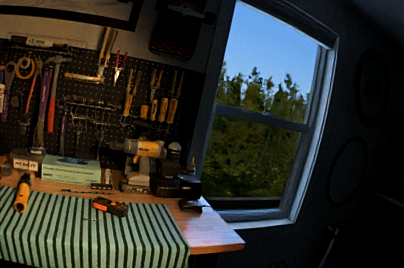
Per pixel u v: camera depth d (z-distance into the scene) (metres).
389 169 2.396
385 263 1.781
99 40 0.986
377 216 1.901
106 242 0.559
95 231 0.596
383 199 1.882
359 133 1.889
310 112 1.731
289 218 1.784
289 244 1.812
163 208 0.852
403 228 1.735
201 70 1.209
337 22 1.526
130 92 1.070
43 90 0.841
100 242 0.551
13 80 0.833
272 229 1.647
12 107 0.856
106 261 0.548
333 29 1.489
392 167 2.434
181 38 1.096
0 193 0.574
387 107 2.067
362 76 1.763
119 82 1.040
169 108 1.102
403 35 1.539
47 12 0.831
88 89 0.991
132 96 1.055
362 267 1.881
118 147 0.869
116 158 1.107
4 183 0.641
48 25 0.869
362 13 1.564
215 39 1.181
